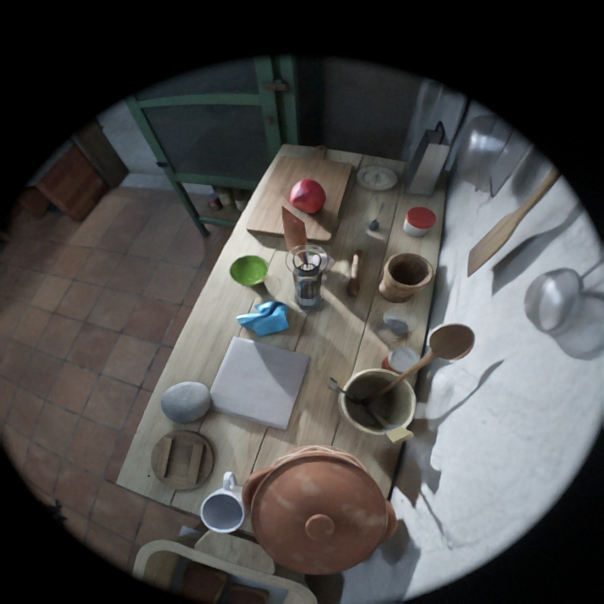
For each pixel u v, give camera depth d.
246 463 0.595
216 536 0.587
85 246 1.902
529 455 0.241
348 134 1.255
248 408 0.629
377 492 0.388
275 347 0.675
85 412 1.484
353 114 1.141
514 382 0.302
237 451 0.605
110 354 1.598
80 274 1.815
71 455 1.401
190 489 0.580
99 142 1.744
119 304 1.712
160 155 1.162
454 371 0.480
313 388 0.645
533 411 0.259
